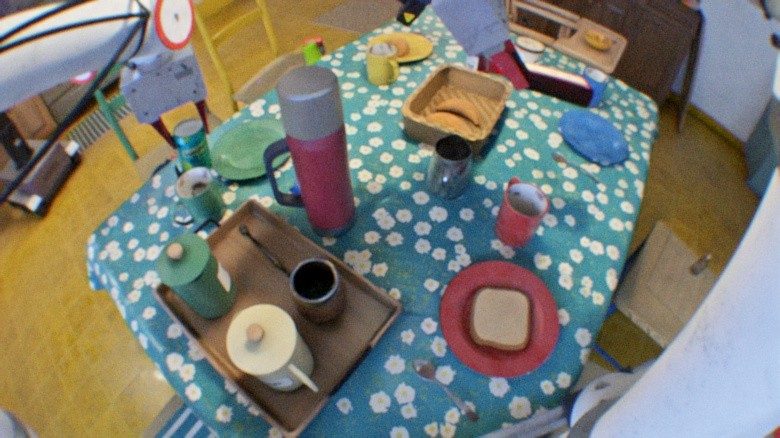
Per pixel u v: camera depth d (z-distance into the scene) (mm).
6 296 1347
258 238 649
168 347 529
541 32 2357
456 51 1043
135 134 2058
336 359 525
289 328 420
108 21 209
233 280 596
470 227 665
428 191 715
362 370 522
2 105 143
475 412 481
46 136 2031
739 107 1809
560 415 445
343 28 2731
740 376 82
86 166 1916
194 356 526
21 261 1490
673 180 1771
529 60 907
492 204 695
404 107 756
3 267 1459
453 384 506
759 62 1406
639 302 874
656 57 1857
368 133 815
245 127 818
